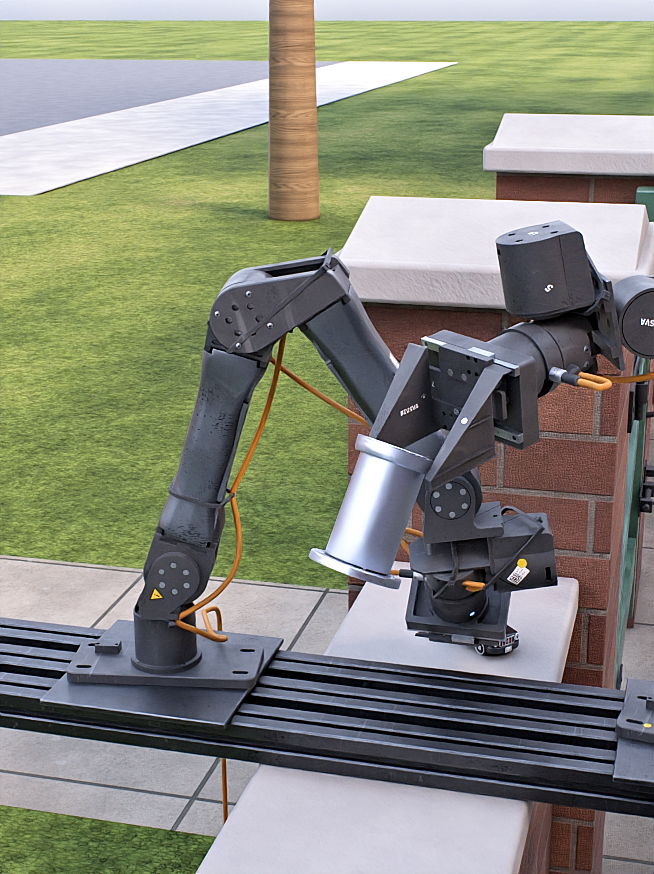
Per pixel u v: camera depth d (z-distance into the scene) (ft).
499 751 4.164
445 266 5.410
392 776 4.241
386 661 5.013
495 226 5.686
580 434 5.545
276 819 4.068
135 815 7.873
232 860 3.878
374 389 4.222
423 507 4.320
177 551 4.416
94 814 7.884
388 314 5.599
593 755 4.140
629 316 3.710
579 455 5.571
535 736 4.293
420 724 4.385
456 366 3.564
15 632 4.946
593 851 6.145
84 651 4.686
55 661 4.770
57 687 4.516
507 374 3.478
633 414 6.494
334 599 10.622
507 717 4.387
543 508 5.673
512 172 9.381
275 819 4.068
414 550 4.416
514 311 3.700
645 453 9.860
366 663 4.708
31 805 7.974
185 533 4.386
